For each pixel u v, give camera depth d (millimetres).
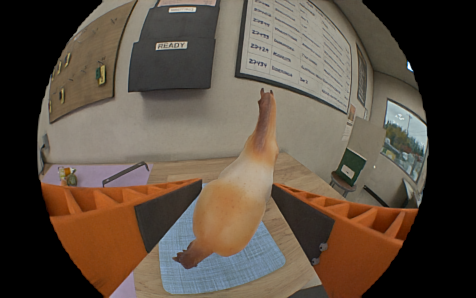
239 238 62
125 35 178
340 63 544
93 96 216
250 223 66
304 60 463
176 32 225
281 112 559
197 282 115
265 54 404
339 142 971
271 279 127
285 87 496
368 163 810
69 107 140
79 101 176
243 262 166
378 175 1174
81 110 206
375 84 982
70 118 170
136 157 414
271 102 120
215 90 421
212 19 234
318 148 824
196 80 295
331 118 742
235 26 315
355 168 706
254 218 68
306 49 434
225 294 99
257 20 314
